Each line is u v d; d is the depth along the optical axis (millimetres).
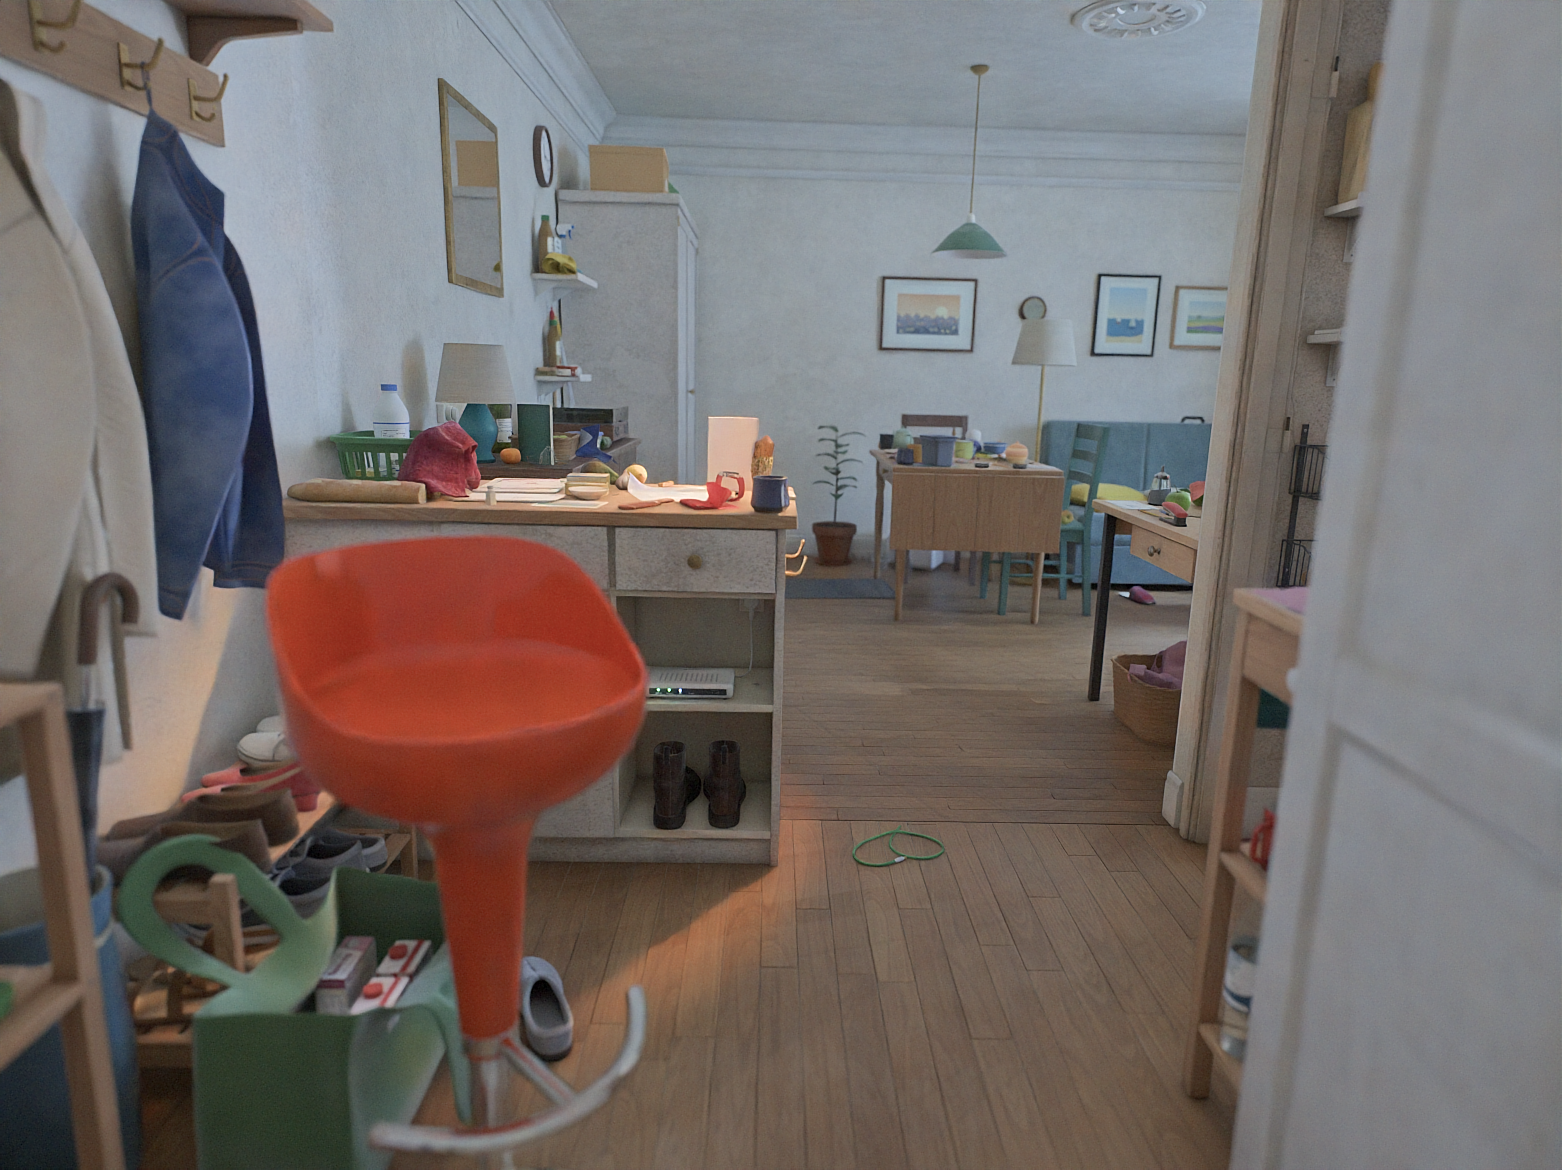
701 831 2314
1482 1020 759
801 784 2810
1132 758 3073
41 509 1297
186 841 1466
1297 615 1309
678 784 2295
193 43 1799
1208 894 1555
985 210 6020
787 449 6299
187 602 1631
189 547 1623
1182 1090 1633
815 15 4093
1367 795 906
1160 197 6030
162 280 1575
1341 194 2194
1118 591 5560
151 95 1667
